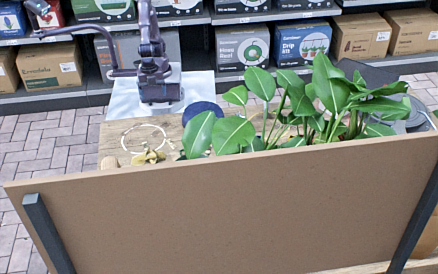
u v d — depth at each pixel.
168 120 1.771
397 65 3.360
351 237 0.932
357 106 1.135
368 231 0.926
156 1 2.819
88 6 2.765
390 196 0.852
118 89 2.226
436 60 3.387
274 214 0.830
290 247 0.920
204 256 0.890
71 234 0.773
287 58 3.211
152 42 1.881
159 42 1.882
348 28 3.200
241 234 0.858
